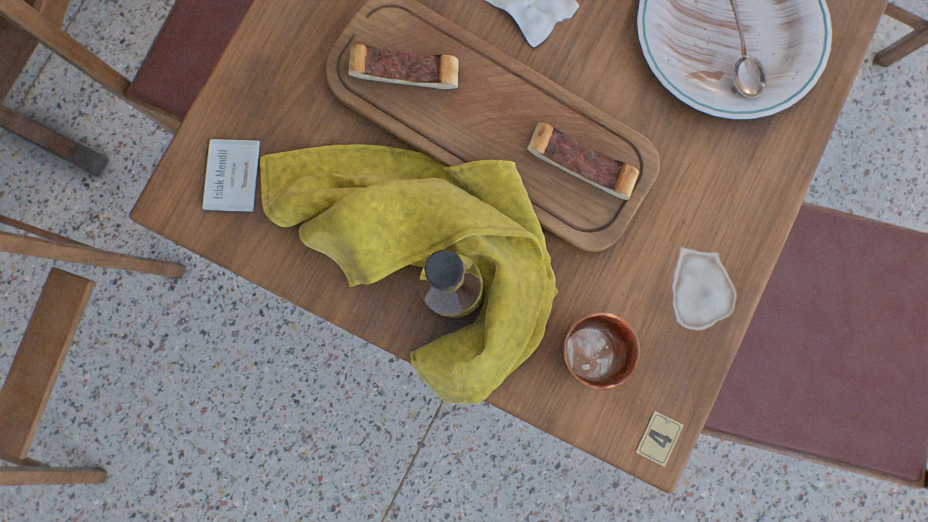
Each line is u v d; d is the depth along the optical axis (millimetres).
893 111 1614
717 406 1072
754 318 1091
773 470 1500
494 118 810
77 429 1532
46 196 1612
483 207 782
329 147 830
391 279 810
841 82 837
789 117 832
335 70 822
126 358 1554
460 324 801
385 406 1531
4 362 1556
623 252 811
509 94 814
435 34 827
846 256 1103
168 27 1176
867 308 1090
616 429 782
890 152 1599
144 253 1589
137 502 1508
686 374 789
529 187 798
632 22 852
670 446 777
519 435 1518
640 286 805
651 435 779
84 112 1641
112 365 1552
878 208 1581
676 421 782
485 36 852
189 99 1156
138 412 1536
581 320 705
